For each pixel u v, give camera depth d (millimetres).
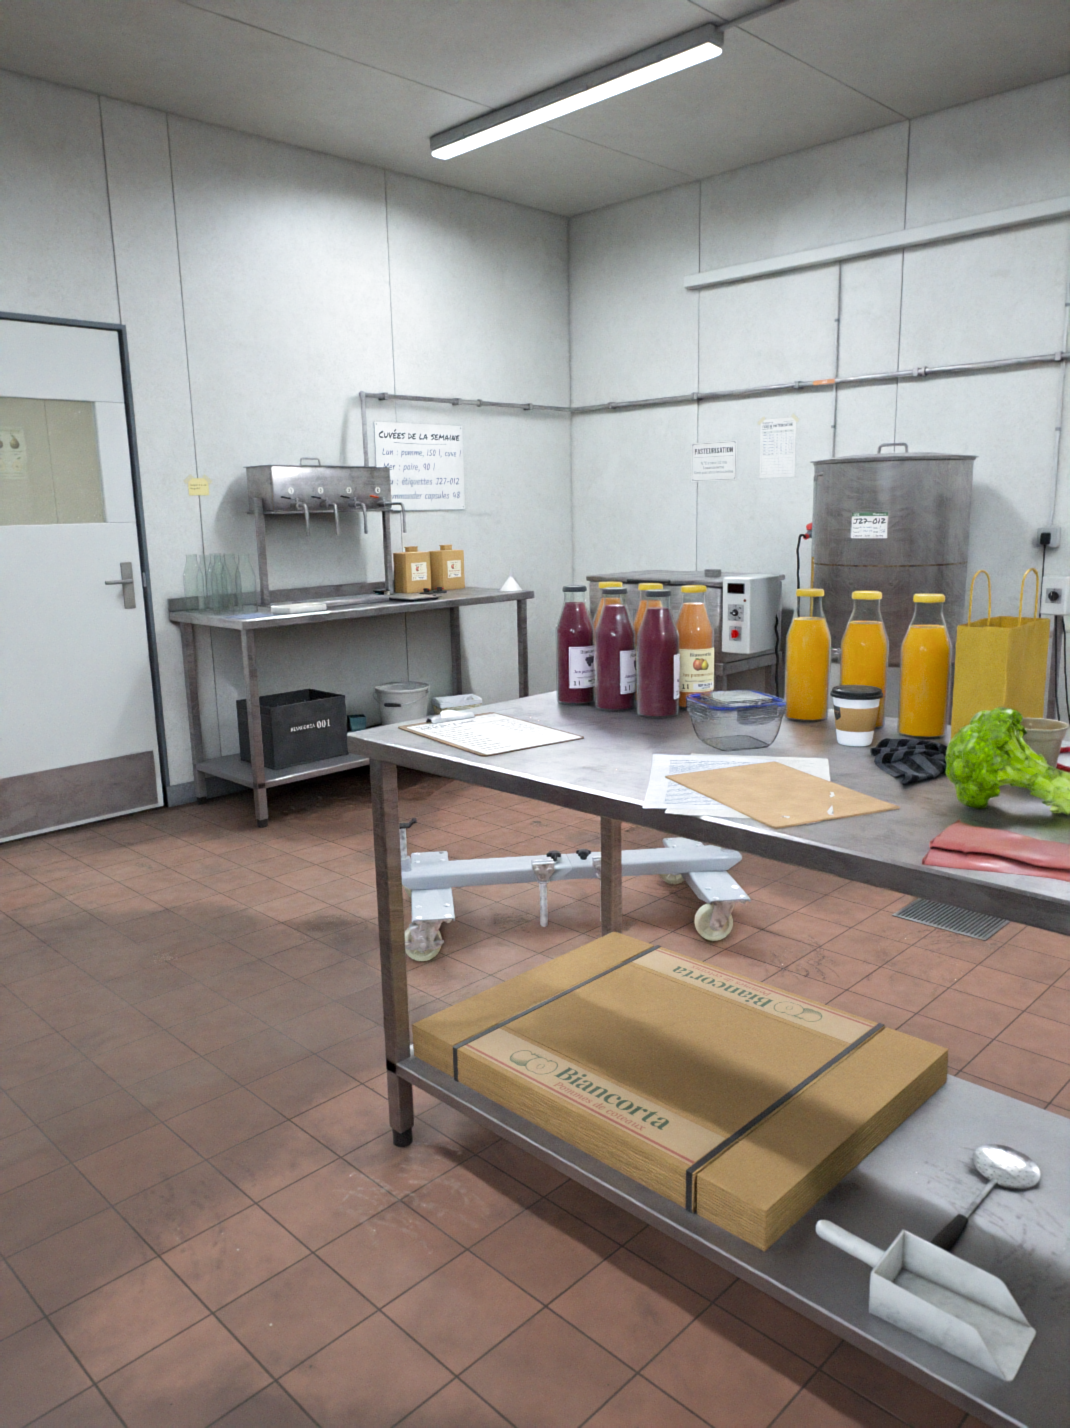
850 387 5056
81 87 4114
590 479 6316
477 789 4982
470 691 6046
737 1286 1789
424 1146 2201
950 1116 1927
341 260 5075
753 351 5397
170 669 4718
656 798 1536
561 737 1941
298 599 5124
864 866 1281
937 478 4240
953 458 4240
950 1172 1767
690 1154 1714
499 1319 1728
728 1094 1886
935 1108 1954
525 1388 1592
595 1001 2251
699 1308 1742
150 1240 1935
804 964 3025
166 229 4450
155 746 4718
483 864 3338
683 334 5682
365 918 3438
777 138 4868
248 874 3881
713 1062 1995
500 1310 1747
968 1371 1365
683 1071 1966
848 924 3303
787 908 3443
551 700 2335
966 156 4517
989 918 3315
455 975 3004
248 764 4743
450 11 3553
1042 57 4033
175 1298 1790
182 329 4556
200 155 4514
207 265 4599
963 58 4026
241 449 4827
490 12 3566
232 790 5015
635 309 5881
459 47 3832
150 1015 2804
